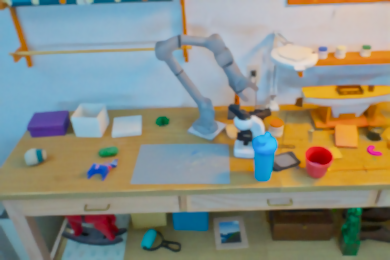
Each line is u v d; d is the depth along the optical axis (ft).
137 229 6.834
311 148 4.915
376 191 5.090
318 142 5.565
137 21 5.718
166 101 6.521
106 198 5.057
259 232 6.683
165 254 6.369
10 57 6.045
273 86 6.212
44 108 6.593
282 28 5.789
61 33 5.821
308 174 4.999
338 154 5.274
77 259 6.346
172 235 6.694
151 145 5.629
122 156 5.451
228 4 5.578
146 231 6.789
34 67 6.146
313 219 6.326
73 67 6.149
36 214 5.235
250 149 5.263
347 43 5.931
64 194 4.896
